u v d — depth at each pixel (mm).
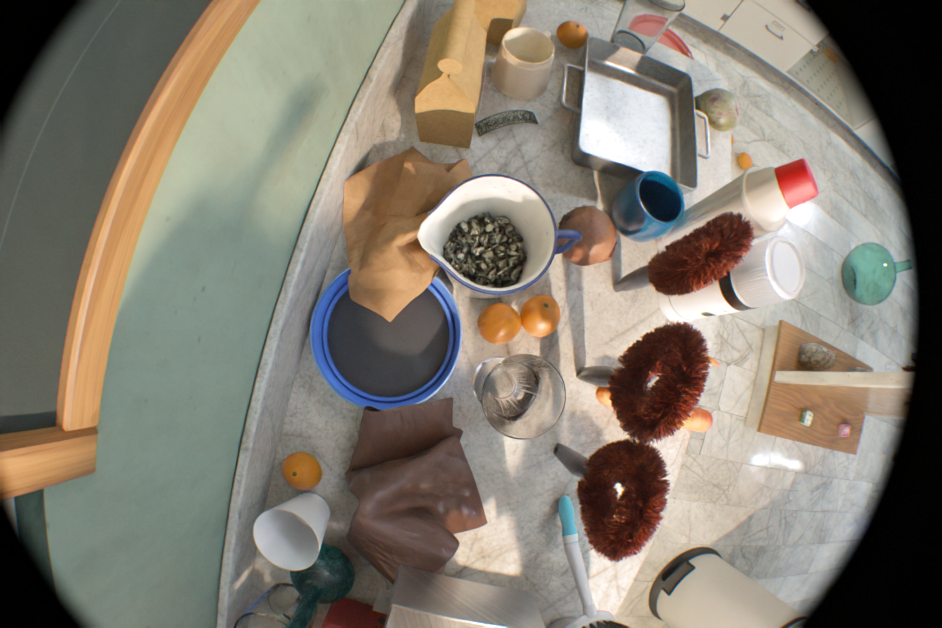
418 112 478
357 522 436
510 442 520
